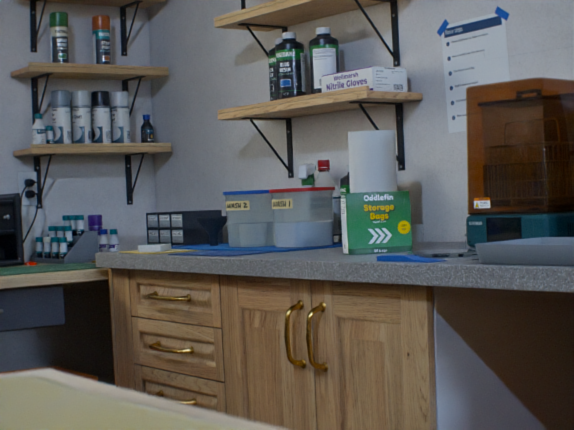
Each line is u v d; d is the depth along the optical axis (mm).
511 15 2449
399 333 1986
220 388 2464
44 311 2826
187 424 357
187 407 400
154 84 3748
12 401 409
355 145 2448
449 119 2626
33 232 3467
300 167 2936
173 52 3641
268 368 2311
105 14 3653
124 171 3696
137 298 2760
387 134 2439
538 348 2121
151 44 3754
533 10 2395
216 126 3447
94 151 3444
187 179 3600
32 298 2804
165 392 2672
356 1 2674
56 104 3428
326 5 2799
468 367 1983
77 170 3577
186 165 3602
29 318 2797
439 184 2664
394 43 2764
